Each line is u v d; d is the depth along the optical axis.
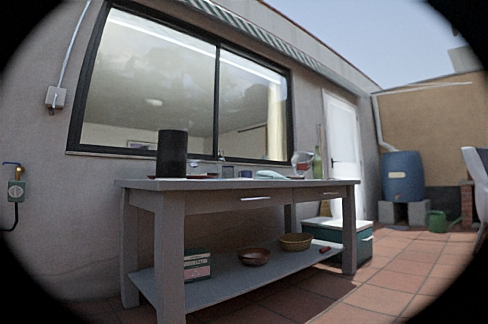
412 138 3.328
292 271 1.042
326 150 2.551
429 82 3.177
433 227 2.299
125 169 1.179
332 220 1.857
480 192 1.412
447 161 2.932
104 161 1.116
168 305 0.610
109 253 1.061
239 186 0.810
